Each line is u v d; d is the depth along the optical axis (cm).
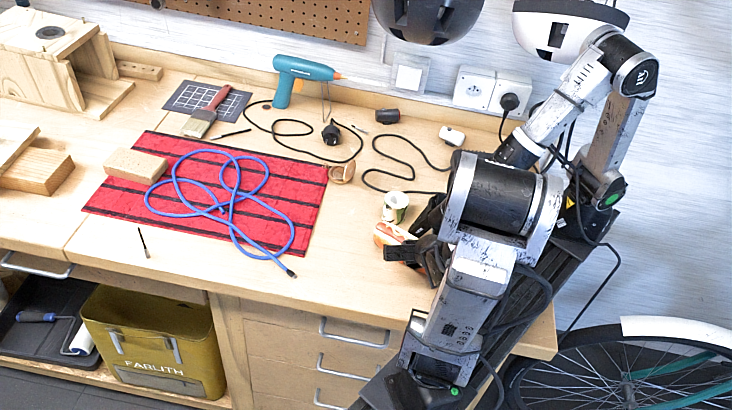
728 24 104.0
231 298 102.2
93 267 100.4
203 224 97.2
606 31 70.8
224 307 105.2
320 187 107.9
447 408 67.5
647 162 130.8
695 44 107.9
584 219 96.3
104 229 94.2
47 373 152.5
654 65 67.8
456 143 121.4
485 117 126.6
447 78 123.1
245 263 92.6
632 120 78.9
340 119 125.8
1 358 147.9
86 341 144.2
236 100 125.7
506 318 86.2
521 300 89.2
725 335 117.2
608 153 84.5
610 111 80.5
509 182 43.1
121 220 96.1
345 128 123.5
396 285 93.2
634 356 193.3
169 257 91.6
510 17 110.2
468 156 44.4
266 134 118.5
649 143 126.8
